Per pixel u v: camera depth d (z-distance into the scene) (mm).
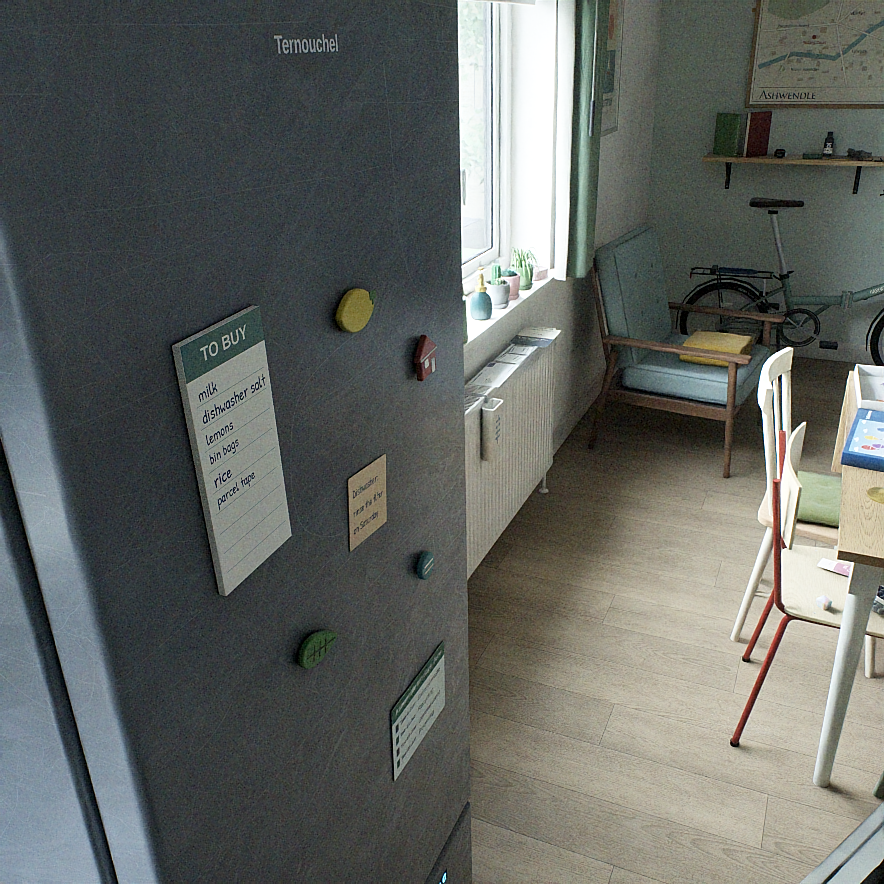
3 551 560
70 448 504
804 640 2780
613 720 2475
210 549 638
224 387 614
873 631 2101
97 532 533
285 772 795
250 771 739
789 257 5026
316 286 719
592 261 3567
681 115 4962
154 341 553
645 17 4473
